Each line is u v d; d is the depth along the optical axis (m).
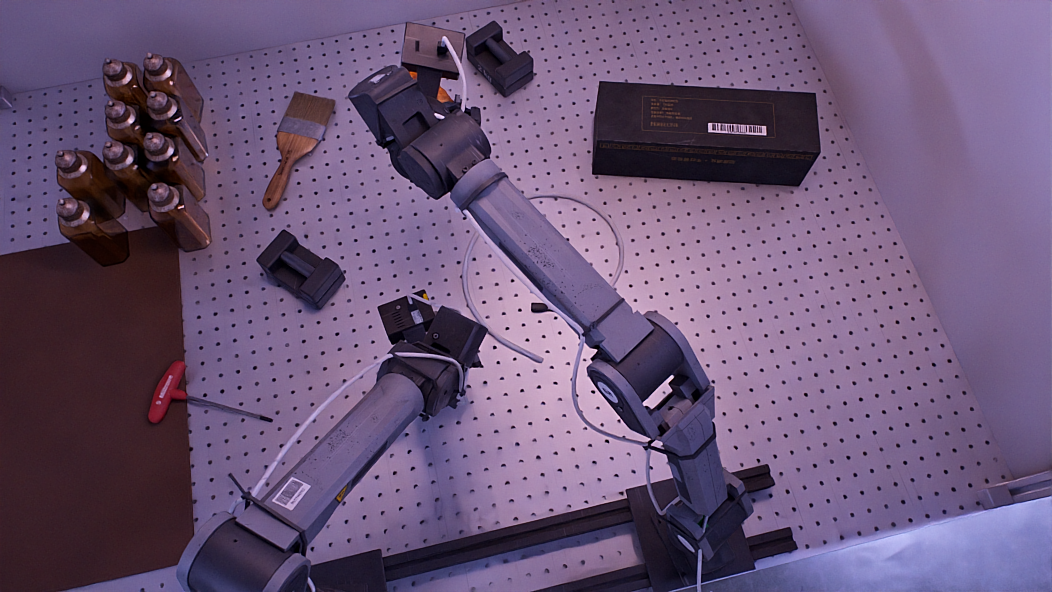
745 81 1.333
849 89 1.269
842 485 1.072
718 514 0.873
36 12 1.181
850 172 1.262
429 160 0.713
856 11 1.204
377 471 1.078
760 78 1.334
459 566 1.031
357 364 1.137
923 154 1.117
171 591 1.019
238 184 1.252
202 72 1.336
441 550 1.010
